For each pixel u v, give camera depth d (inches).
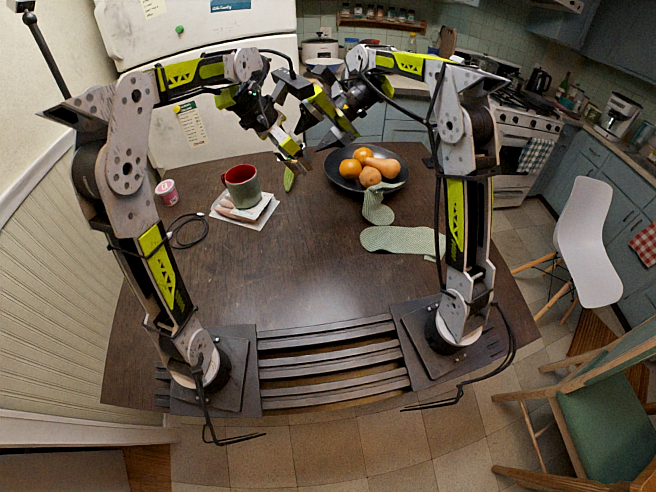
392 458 31.82
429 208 29.32
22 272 13.29
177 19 21.79
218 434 34.41
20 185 13.06
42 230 16.22
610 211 42.47
